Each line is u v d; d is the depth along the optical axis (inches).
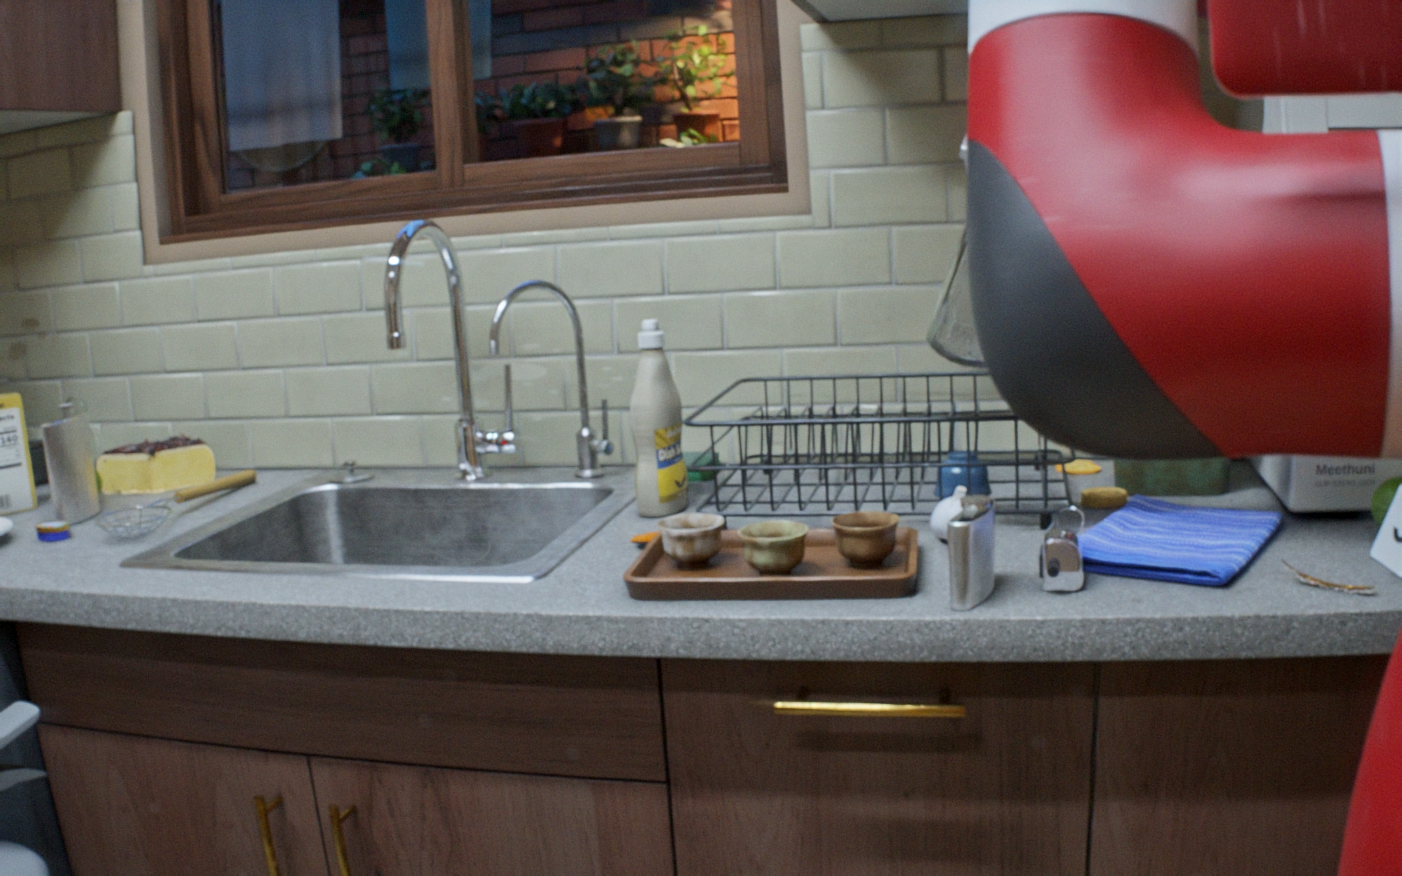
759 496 56.79
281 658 50.31
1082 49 19.69
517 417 70.43
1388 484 45.39
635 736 47.08
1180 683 41.86
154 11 73.14
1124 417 19.18
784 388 66.57
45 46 66.04
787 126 64.37
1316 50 16.43
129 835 54.59
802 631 43.08
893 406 65.35
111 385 76.78
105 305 75.78
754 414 60.74
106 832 54.95
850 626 42.64
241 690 51.16
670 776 47.08
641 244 66.88
